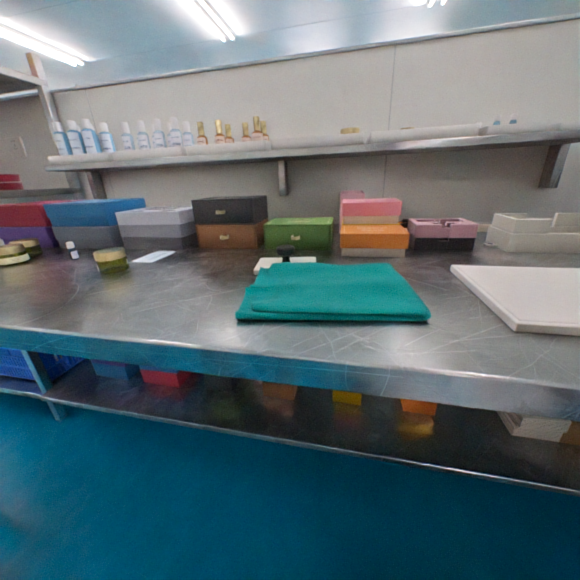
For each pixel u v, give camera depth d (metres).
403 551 0.681
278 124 0.908
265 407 0.864
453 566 0.651
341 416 0.820
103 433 1.042
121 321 0.344
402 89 0.801
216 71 0.889
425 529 0.721
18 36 3.115
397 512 0.760
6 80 0.932
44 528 0.758
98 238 0.733
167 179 1.068
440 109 0.799
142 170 1.077
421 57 0.764
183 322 0.335
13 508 0.809
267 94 0.882
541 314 0.295
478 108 0.779
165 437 1.014
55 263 0.623
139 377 1.023
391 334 0.291
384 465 0.884
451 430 0.761
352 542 0.702
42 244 0.790
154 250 0.703
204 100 0.930
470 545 0.686
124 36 3.313
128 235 0.717
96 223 0.721
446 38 0.738
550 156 0.768
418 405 0.808
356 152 0.715
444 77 0.770
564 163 0.745
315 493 0.814
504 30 0.708
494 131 0.646
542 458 0.677
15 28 3.051
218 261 0.583
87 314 0.367
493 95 0.761
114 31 3.196
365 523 0.739
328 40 3.629
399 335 0.289
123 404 0.901
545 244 0.540
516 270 0.425
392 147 0.691
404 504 0.777
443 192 0.878
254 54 3.941
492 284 0.377
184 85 0.926
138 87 0.961
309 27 3.293
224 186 1.029
